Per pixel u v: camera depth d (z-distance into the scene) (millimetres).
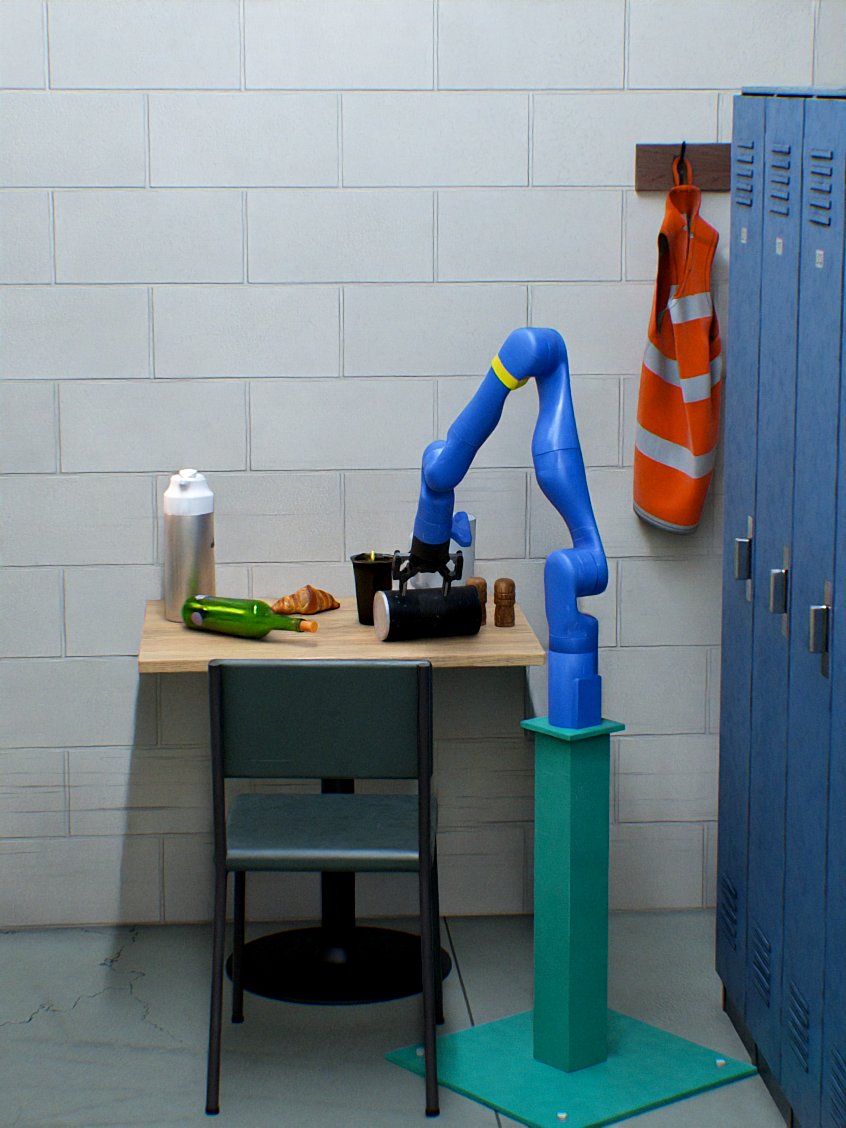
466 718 5761
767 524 4661
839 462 4109
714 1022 5187
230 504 5631
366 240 5553
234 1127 4672
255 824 4866
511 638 5257
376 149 5521
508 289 5598
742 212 4848
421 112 5515
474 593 5255
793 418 4436
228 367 5577
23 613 5636
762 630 4718
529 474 5674
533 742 5783
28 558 5615
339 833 4808
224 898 4715
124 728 5700
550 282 5603
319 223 5539
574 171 5564
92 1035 5118
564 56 5519
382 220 5549
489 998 5318
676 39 5533
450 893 5830
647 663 5773
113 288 5527
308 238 5542
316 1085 4864
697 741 5815
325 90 5490
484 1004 5284
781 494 4540
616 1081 4852
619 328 5633
